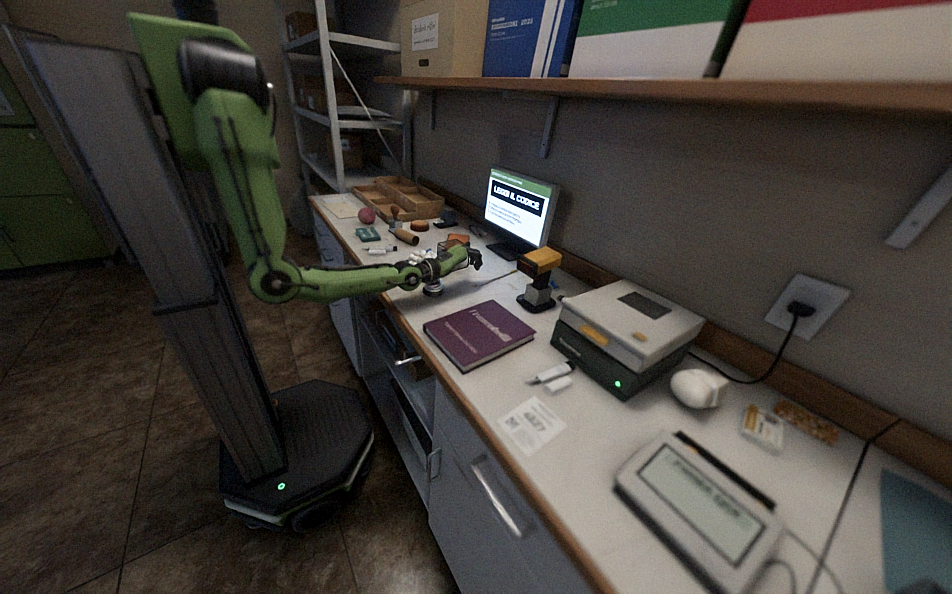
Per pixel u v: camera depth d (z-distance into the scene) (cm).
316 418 124.1
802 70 48.8
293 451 112.4
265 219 55.9
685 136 72.3
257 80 49.3
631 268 90.4
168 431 140.2
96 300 213.8
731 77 55.9
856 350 58.0
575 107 93.3
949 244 47.6
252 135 51.1
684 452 48.2
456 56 99.0
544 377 64.2
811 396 63.3
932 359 51.3
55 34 213.2
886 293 53.6
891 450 56.1
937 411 52.0
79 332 187.2
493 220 120.9
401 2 115.9
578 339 66.8
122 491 119.0
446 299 88.0
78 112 48.0
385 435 147.1
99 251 242.1
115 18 223.1
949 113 36.0
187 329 69.5
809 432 58.9
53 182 213.2
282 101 295.4
